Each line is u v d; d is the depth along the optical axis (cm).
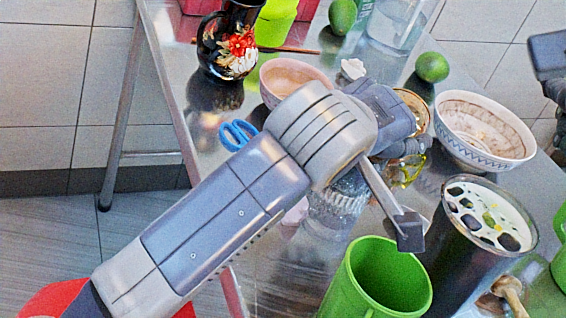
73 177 153.3
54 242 143.5
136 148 153.4
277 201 42.9
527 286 69.8
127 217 154.7
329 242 68.7
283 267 64.3
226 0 83.7
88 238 146.6
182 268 41.8
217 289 142.7
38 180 150.6
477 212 58.3
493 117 91.7
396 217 47.5
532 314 66.5
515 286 65.8
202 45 84.1
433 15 155.0
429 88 102.5
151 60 138.6
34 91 134.6
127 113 137.4
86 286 44.7
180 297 41.4
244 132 81.7
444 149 88.7
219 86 89.4
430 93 101.2
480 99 92.4
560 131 46.0
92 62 134.4
